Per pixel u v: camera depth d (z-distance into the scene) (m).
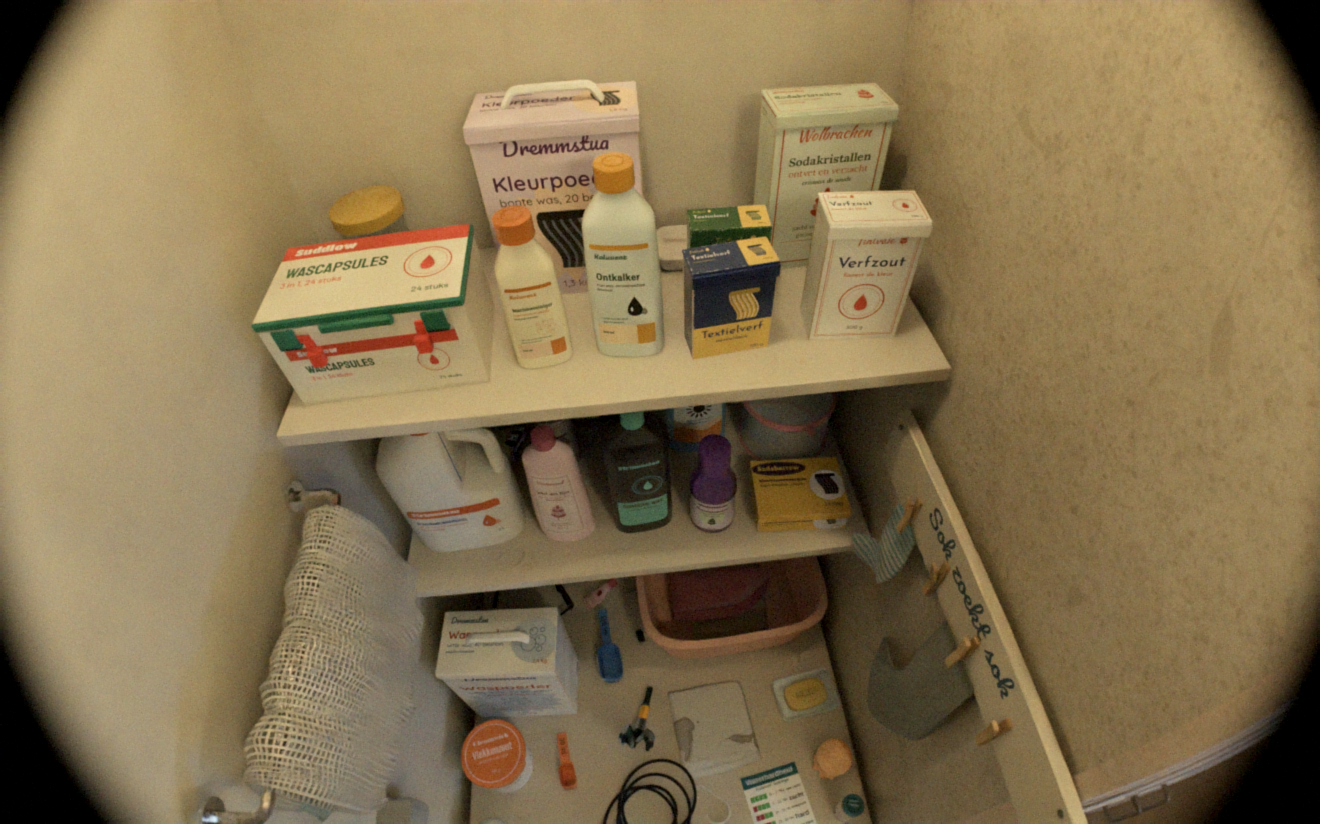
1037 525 0.529
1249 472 0.311
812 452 1.034
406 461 0.775
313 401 0.634
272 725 0.452
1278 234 0.277
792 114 0.616
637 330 0.634
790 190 0.682
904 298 0.631
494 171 0.622
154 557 0.443
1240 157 0.294
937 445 0.711
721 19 0.640
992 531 0.606
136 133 0.453
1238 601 0.319
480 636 0.971
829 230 0.566
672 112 0.711
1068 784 0.460
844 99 0.633
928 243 0.683
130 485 0.428
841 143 0.648
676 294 0.737
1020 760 0.521
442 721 1.030
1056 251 0.470
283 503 0.643
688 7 0.628
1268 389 0.295
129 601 0.409
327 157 0.702
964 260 0.612
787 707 1.140
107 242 0.421
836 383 0.636
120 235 0.435
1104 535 0.442
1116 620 0.430
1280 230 0.275
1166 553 0.379
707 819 1.015
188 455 0.500
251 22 0.581
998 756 0.560
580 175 0.632
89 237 0.402
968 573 0.608
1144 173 0.369
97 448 0.398
